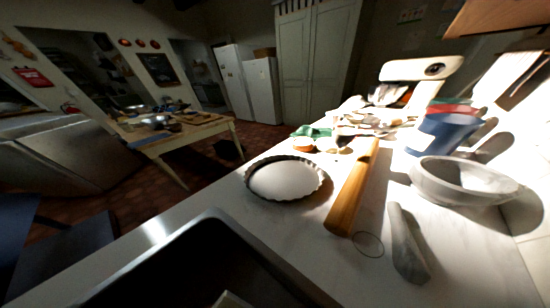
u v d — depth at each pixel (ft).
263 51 7.339
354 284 0.726
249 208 1.175
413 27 5.224
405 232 0.842
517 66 1.326
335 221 0.883
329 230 0.935
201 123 4.346
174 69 10.185
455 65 2.141
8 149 3.462
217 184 1.460
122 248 0.968
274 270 0.946
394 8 5.202
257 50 7.549
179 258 1.081
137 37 8.346
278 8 6.021
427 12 4.864
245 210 1.161
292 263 0.823
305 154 1.838
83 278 0.834
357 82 7.283
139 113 6.347
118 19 7.617
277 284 1.127
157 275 0.991
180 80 10.706
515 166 1.064
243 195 1.304
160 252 0.946
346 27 5.148
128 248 0.965
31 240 3.781
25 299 0.769
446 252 0.815
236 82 9.320
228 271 1.224
